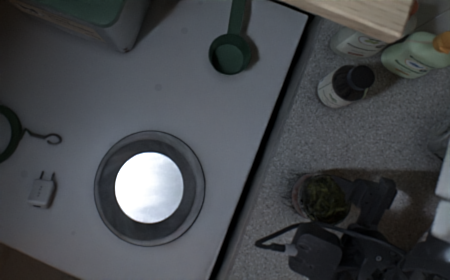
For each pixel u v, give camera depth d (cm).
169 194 82.3
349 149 80.3
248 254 76.3
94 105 86.6
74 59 88.6
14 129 83.5
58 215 82.1
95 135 85.3
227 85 87.7
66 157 84.4
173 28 90.2
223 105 86.9
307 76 83.2
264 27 90.5
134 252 80.8
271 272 75.7
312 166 79.6
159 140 79.3
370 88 82.9
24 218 81.9
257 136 85.6
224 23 90.6
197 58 88.9
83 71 88.1
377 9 31.6
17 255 159.2
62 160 84.3
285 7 91.5
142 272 80.1
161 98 87.0
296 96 82.4
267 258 76.2
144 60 88.7
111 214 78.0
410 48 73.0
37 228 81.5
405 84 83.1
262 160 90.1
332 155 80.1
